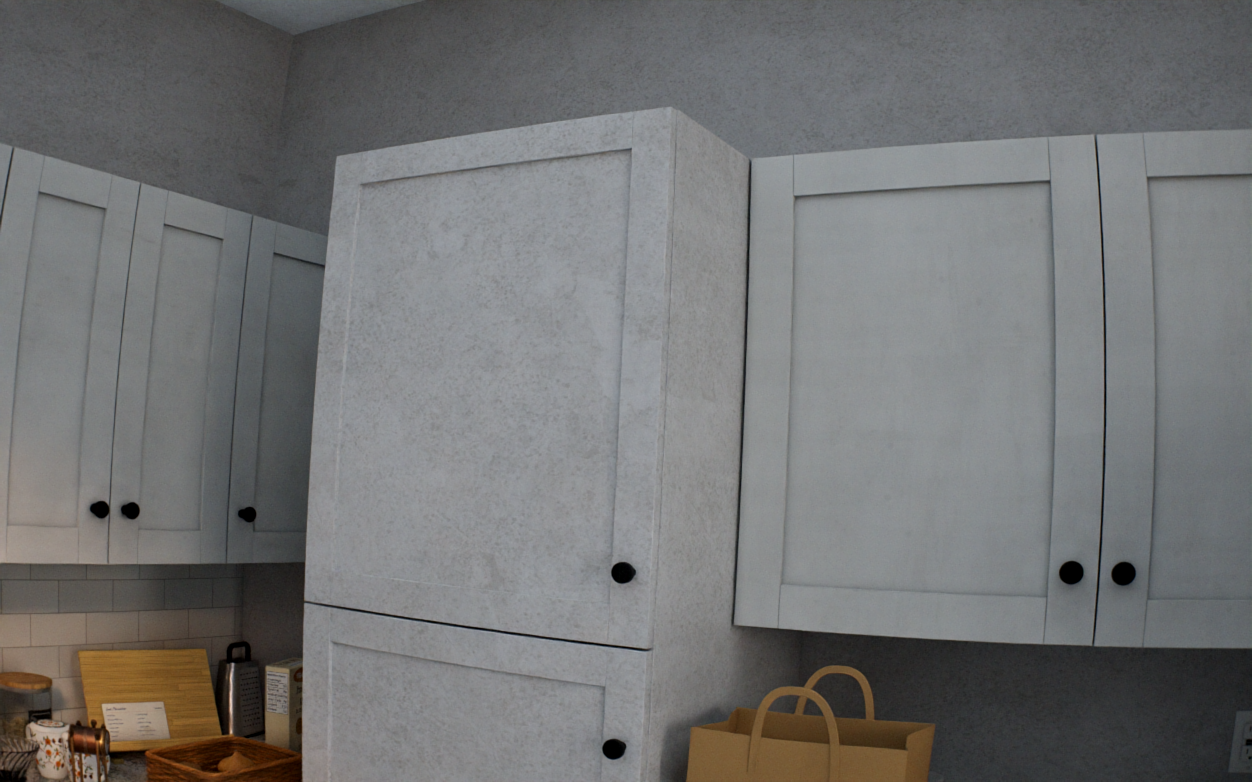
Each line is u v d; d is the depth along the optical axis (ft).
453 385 5.404
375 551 5.519
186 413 6.922
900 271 5.305
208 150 8.393
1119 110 5.830
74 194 6.098
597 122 5.167
